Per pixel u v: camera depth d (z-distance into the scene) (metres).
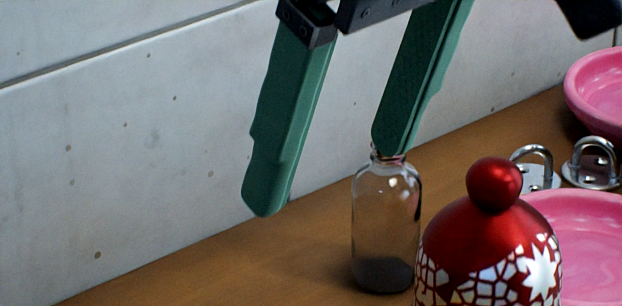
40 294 0.923
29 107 0.865
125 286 0.941
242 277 0.948
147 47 0.901
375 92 1.038
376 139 0.694
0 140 0.861
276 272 0.953
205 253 0.970
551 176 1.036
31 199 0.891
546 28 1.126
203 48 0.928
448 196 1.024
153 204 0.952
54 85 0.870
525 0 1.099
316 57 0.588
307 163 1.024
